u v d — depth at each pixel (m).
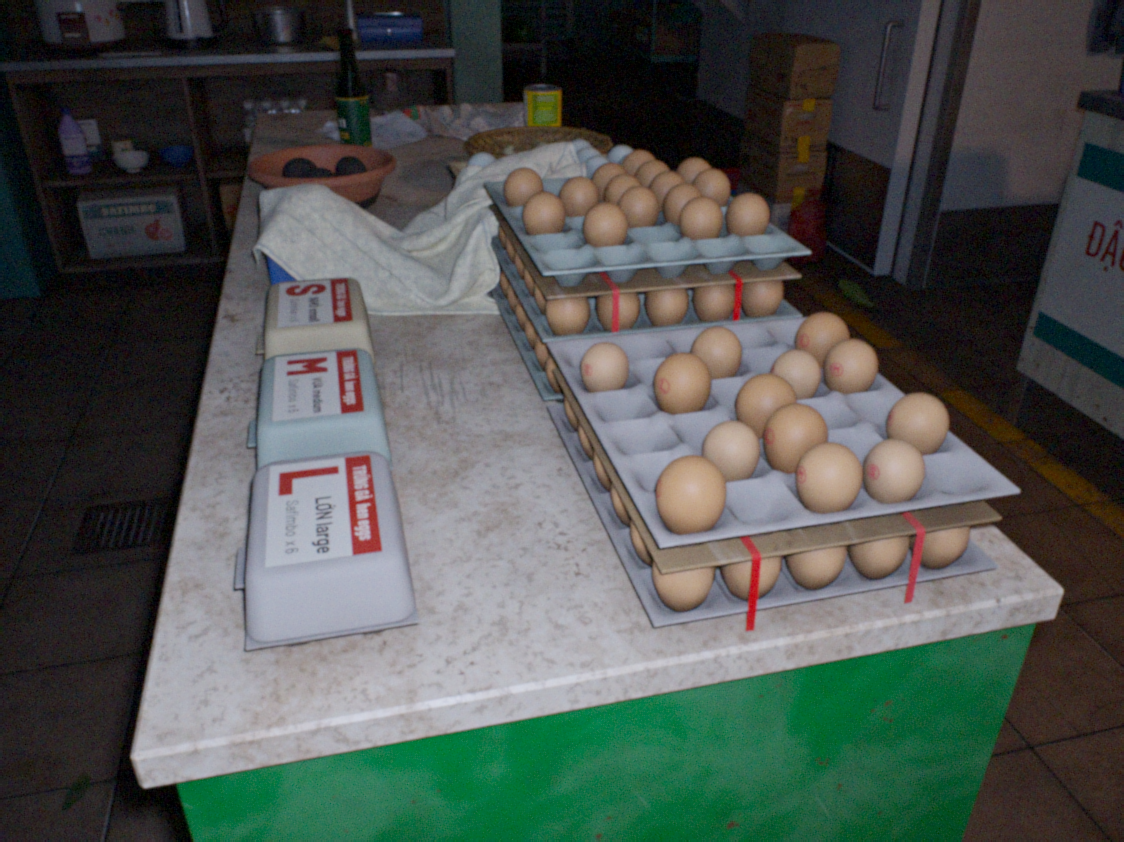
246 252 1.288
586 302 0.853
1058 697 1.670
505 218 1.024
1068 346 2.300
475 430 0.860
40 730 1.584
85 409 2.583
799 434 0.631
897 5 3.182
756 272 0.881
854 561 0.655
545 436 0.851
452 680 0.584
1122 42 3.070
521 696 0.582
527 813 0.661
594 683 0.592
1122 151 2.074
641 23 5.457
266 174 1.479
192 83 3.214
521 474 0.794
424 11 3.585
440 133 1.915
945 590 0.664
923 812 0.788
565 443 0.797
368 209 1.471
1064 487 2.274
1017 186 3.328
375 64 3.220
